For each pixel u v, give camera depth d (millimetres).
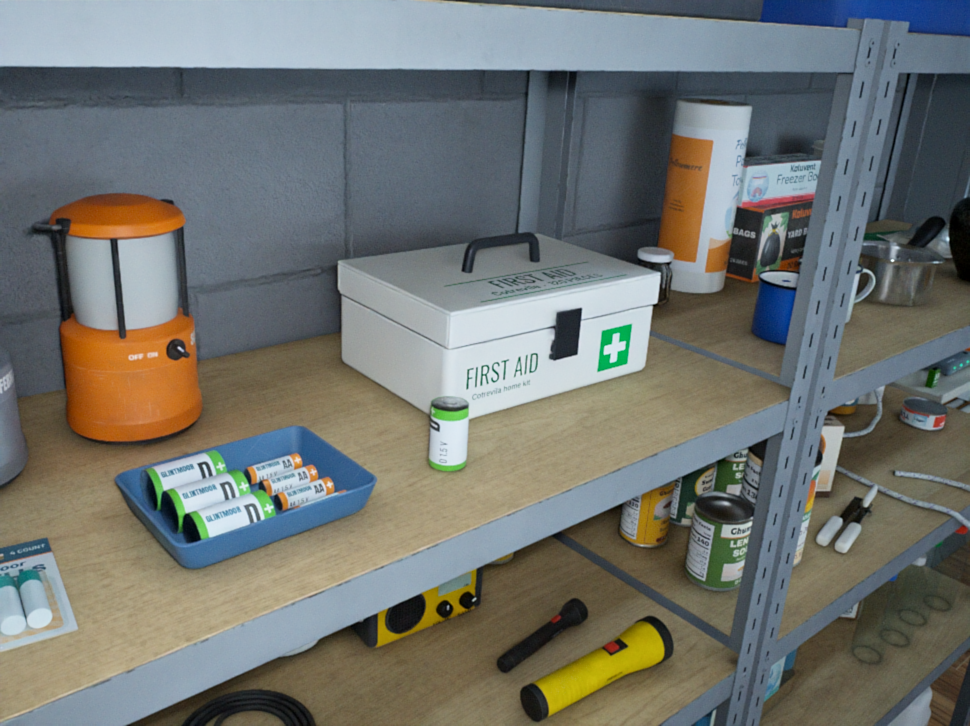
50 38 411
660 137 1437
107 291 769
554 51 615
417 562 686
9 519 692
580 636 1191
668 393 1002
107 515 705
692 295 1370
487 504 754
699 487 1441
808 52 817
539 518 770
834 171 912
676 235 1363
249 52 475
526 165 1255
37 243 871
